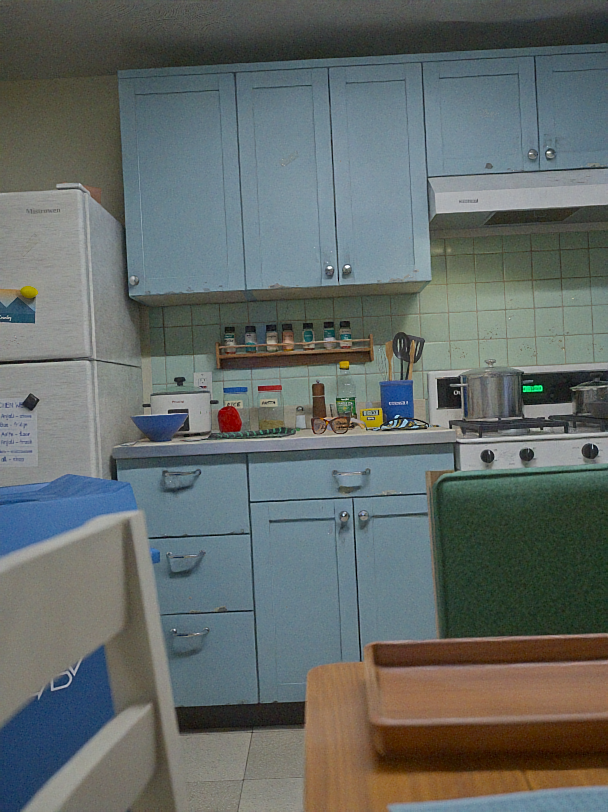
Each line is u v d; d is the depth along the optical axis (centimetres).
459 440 234.3
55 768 165.3
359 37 280.6
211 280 270.2
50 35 267.5
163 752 58.1
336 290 281.7
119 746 51.7
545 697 69.5
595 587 107.3
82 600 50.8
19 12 251.0
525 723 59.6
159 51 283.8
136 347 288.4
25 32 264.5
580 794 54.1
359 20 267.8
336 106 269.2
